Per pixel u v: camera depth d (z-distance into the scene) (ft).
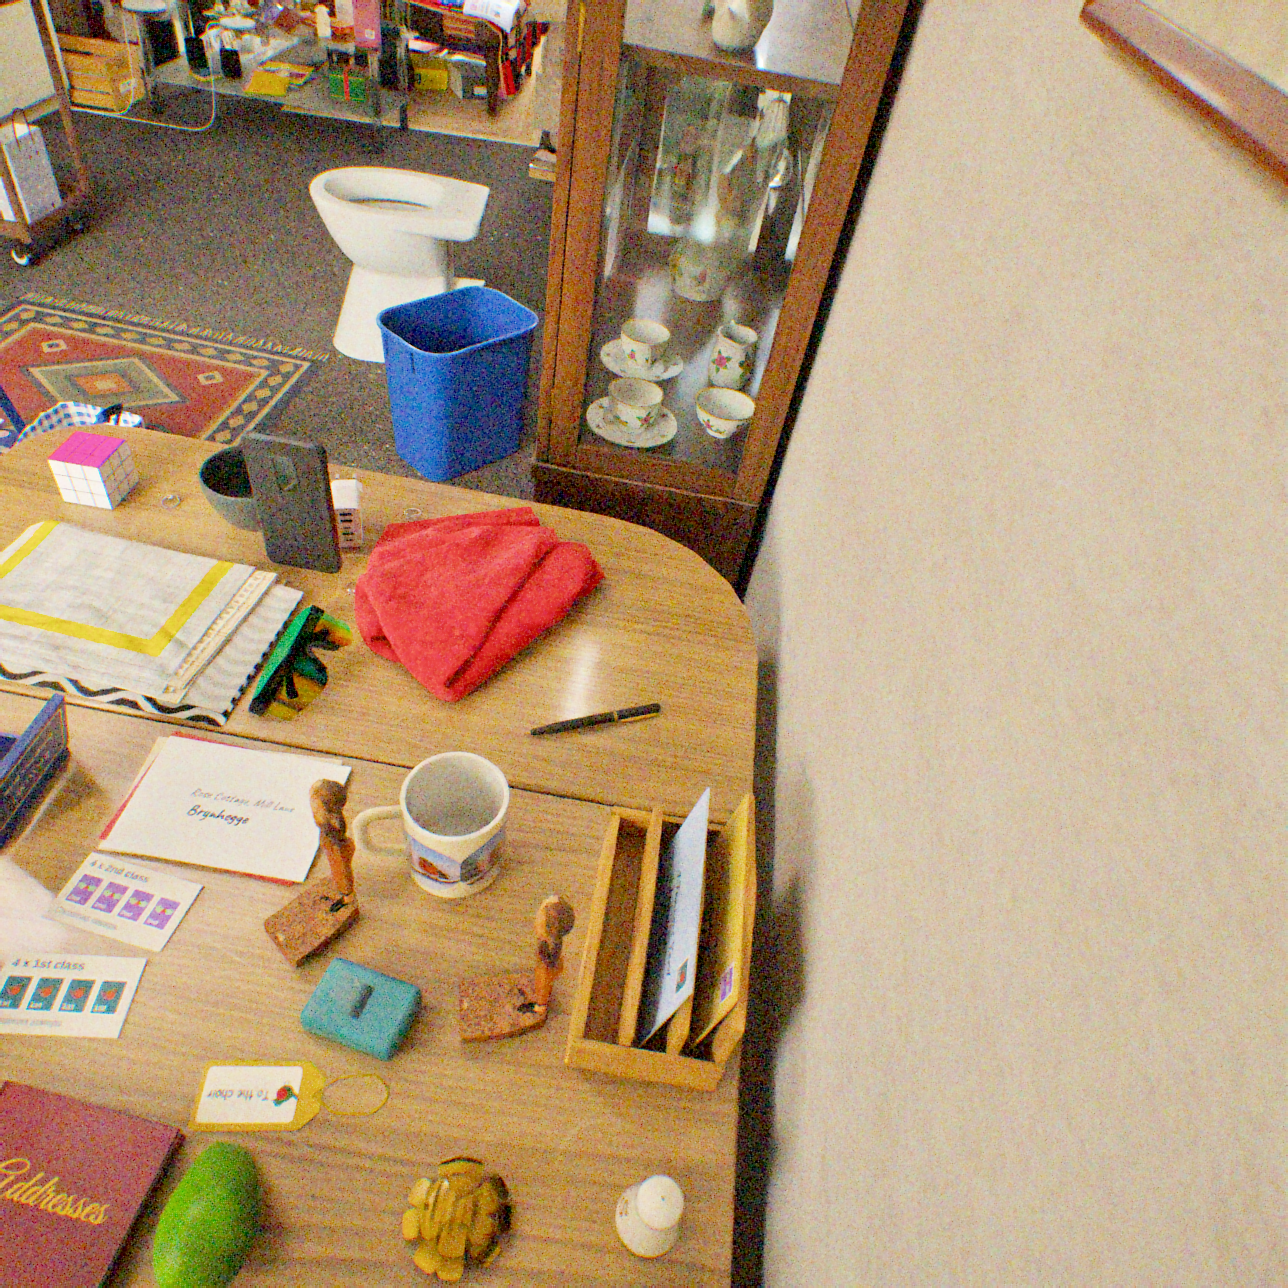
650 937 2.314
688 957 1.935
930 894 1.443
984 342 1.690
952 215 2.077
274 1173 1.848
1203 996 0.778
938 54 2.531
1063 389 1.305
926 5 2.831
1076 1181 0.905
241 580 2.964
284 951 2.137
